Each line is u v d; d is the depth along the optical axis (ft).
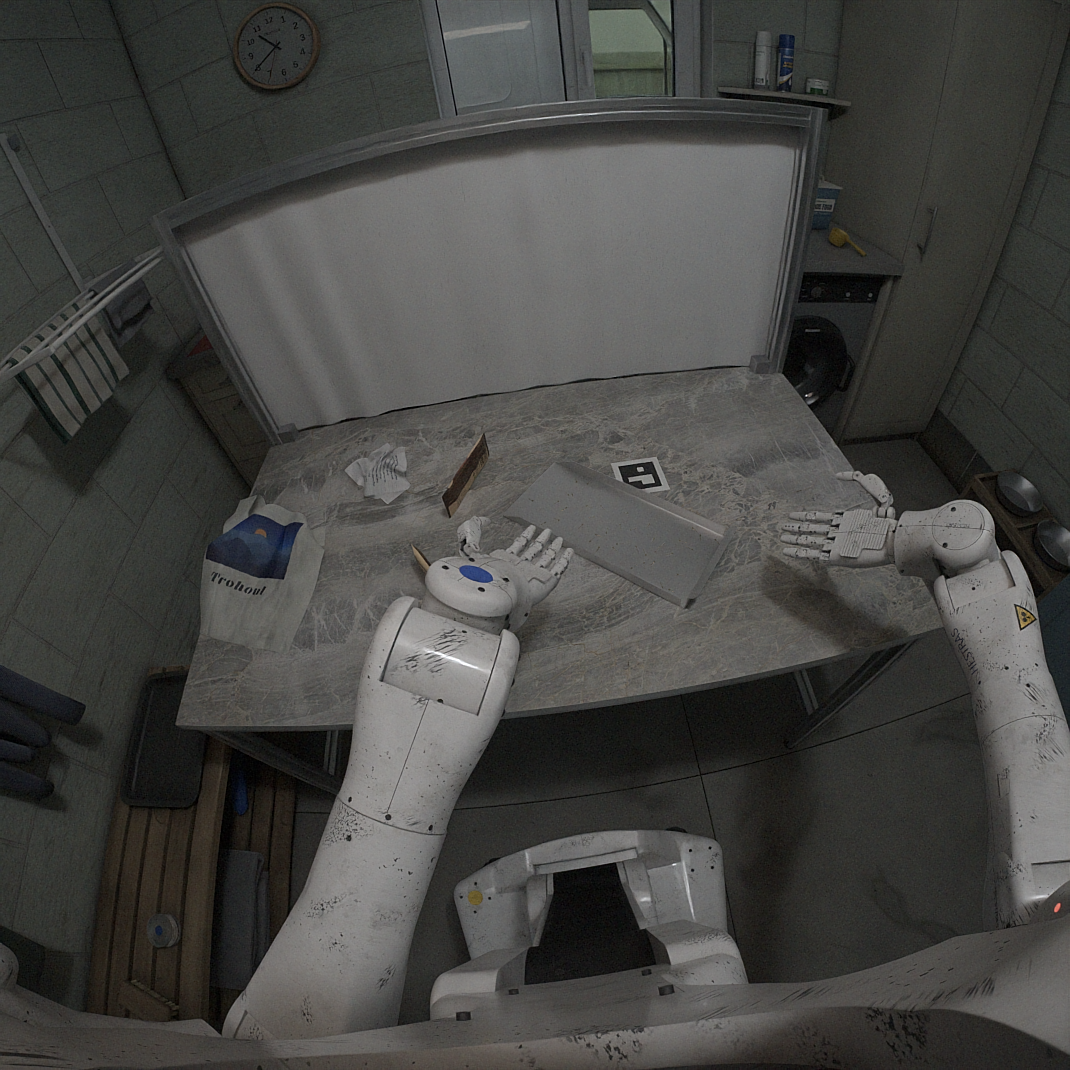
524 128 2.203
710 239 2.921
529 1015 0.412
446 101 4.429
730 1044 0.229
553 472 3.145
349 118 4.161
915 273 4.216
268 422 3.582
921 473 6.015
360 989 0.685
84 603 3.025
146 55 2.951
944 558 1.337
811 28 3.467
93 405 2.556
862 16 3.029
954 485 5.759
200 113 3.670
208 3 2.750
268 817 3.716
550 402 3.649
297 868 3.775
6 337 2.285
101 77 2.622
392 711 0.940
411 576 2.743
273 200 2.420
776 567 2.498
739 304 3.320
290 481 3.444
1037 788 0.720
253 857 3.316
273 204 2.441
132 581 3.635
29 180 2.202
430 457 3.395
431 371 3.598
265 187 2.236
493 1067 0.265
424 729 0.940
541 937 1.407
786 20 3.434
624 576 2.559
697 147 2.419
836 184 4.785
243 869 3.207
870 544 1.693
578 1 3.560
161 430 4.225
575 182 2.604
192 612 4.448
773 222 2.793
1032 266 3.521
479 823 4.004
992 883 0.710
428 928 3.412
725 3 3.359
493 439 3.437
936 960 0.183
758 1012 0.231
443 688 1.001
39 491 2.664
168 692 3.441
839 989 0.216
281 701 2.306
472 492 3.118
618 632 2.380
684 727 4.368
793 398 3.419
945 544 1.331
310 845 3.924
